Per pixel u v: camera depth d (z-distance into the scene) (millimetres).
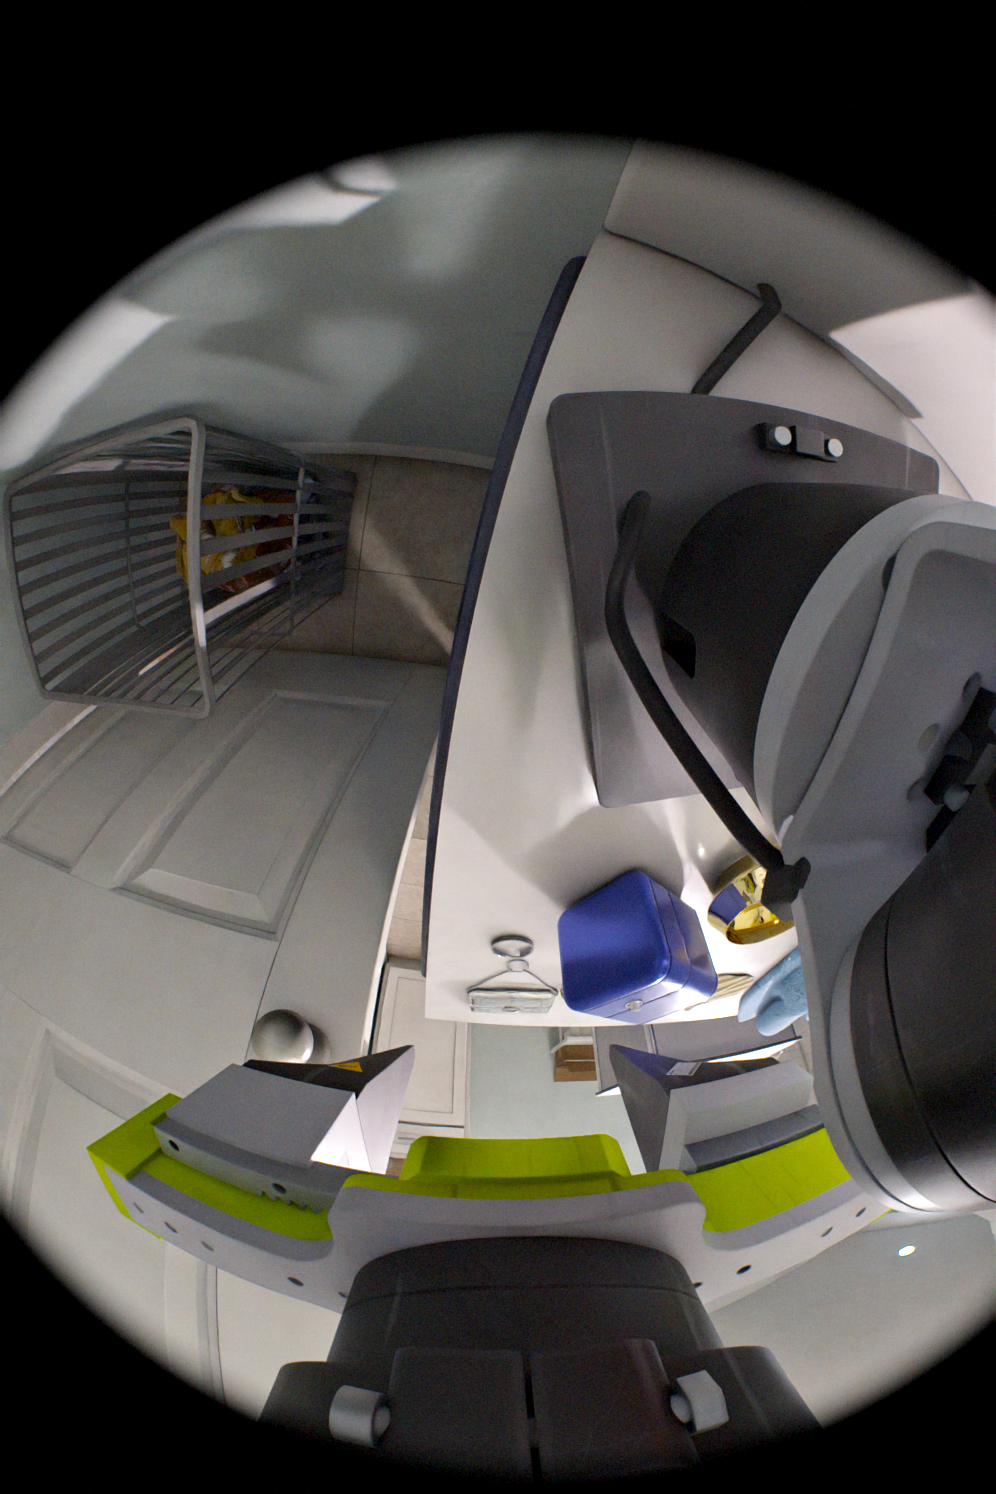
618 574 81
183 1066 206
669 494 79
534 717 142
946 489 67
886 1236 830
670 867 209
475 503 692
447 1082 1533
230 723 581
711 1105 67
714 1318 756
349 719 680
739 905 194
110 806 367
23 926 178
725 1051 721
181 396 120
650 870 209
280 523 536
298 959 335
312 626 839
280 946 338
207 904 343
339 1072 81
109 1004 202
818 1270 857
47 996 157
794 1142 56
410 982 1873
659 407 62
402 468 612
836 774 53
